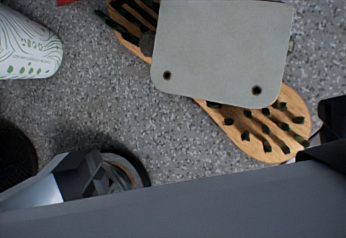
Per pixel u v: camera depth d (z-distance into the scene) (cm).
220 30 16.7
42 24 31.9
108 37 29.5
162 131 27.9
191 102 27.0
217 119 24.5
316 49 23.6
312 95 23.8
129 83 28.9
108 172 25.4
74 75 30.8
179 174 27.5
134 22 22.6
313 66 23.7
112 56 29.4
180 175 27.5
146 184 27.2
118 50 29.2
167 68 17.7
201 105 24.9
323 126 8.8
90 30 30.1
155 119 28.1
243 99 16.4
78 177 8.6
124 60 29.0
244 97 16.3
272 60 15.8
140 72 28.5
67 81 31.1
